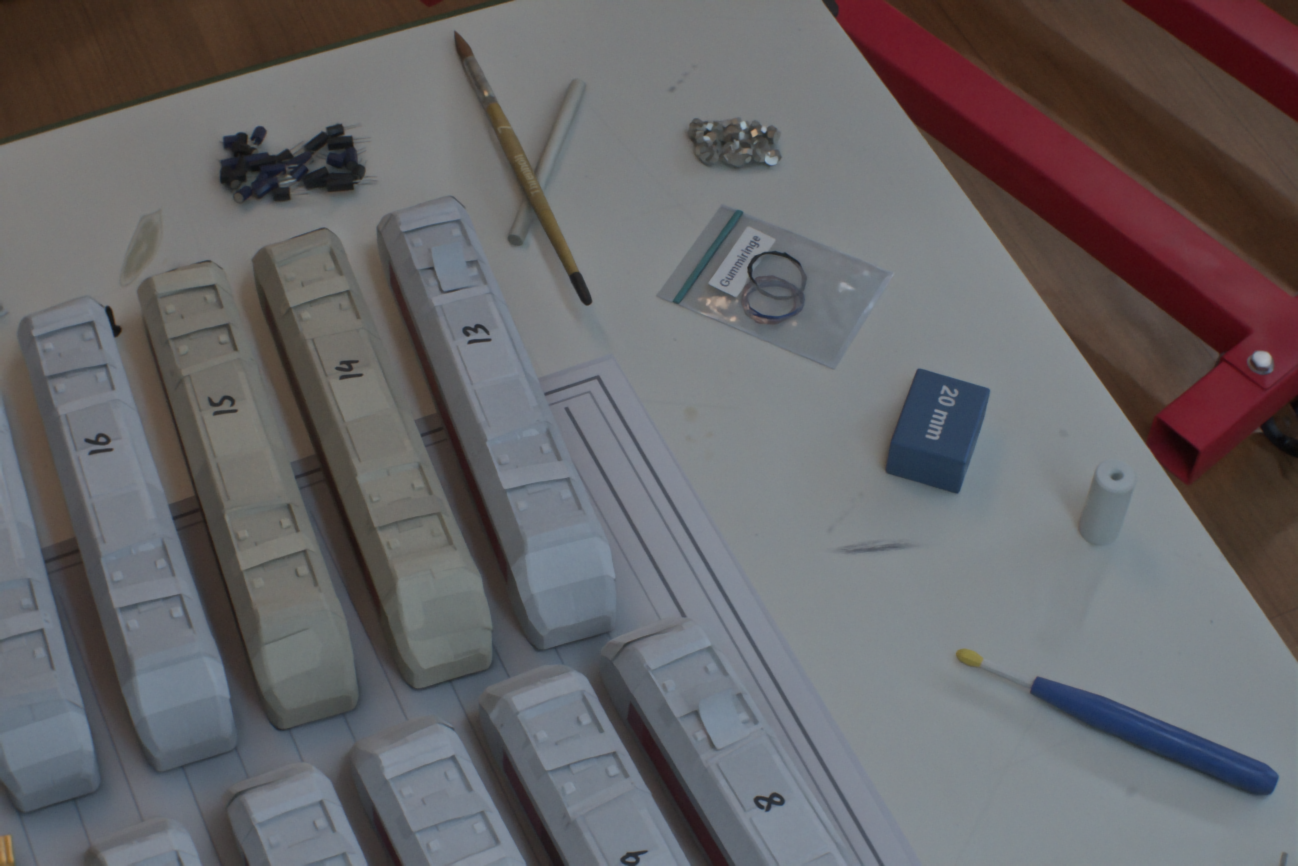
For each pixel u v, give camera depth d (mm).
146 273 926
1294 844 779
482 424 832
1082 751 801
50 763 757
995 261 947
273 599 780
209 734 774
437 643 794
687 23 1032
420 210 896
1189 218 2008
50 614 781
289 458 870
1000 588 844
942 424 865
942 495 870
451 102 994
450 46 1017
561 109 985
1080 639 831
